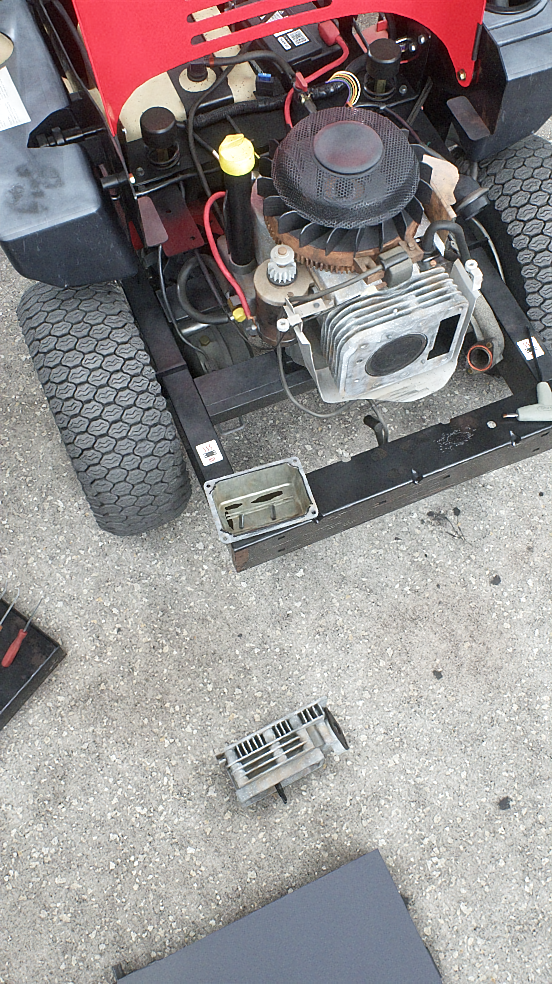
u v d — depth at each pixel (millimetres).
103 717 1556
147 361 1375
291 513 1352
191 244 1343
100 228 1252
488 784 1512
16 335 1873
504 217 1483
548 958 1407
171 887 1447
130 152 1404
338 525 1414
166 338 1480
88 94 1239
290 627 1622
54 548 1682
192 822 1487
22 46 1338
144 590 1649
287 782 1482
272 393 1442
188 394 1438
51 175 1238
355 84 1436
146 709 1562
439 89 1444
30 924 1425
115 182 1273
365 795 1505
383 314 1230
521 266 1490
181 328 1551
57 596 1644
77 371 1334
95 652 1602
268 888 1447
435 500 1723
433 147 1422
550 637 1615
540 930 1423
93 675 1586
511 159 1498
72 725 1551
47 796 1503
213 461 1389
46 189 1228
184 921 1427
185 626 1622
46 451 1764
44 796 1503
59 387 1338
